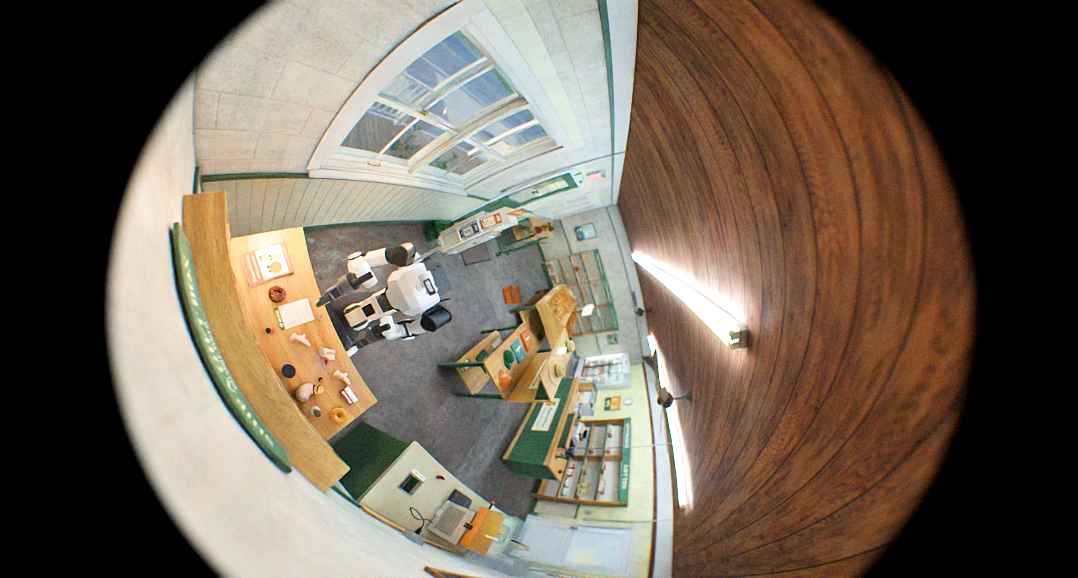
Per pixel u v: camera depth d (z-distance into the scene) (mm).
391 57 258
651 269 2712
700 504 1025
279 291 587
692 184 839
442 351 2563
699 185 771
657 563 1238
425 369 2244
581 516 2619
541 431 3286
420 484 918
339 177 795
